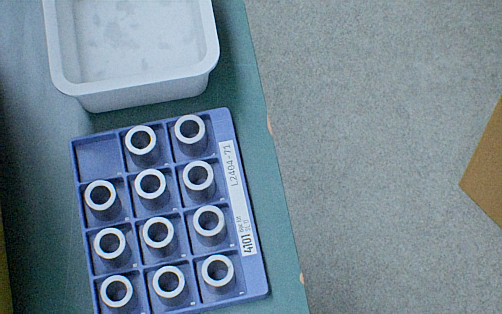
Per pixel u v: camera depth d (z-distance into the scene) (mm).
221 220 803
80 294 819
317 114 1740
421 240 1655
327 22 1802
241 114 870
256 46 1789
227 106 874
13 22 909
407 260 1644
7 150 865
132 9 905
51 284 823
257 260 809
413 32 1789
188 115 836
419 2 1810
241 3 909
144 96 851
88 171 853
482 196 1630
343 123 1732
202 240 815
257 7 1817
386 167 1702
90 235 833
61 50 822
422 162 1703
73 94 805
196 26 881
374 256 1648
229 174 835
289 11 1812
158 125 857
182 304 811
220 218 803
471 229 1659
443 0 1810
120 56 889
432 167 1699
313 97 1751
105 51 891
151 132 831
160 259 824
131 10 905
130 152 830
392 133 1723
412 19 1799
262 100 874
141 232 833
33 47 899
